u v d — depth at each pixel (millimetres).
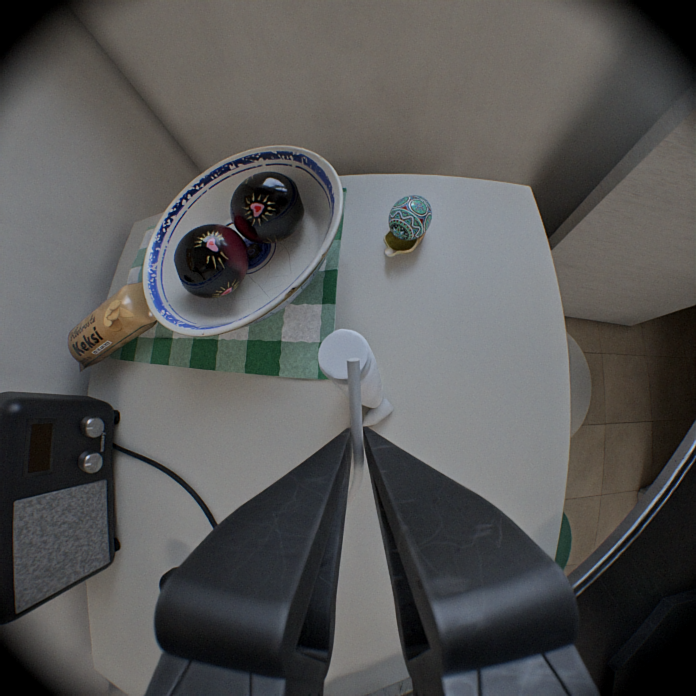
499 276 237
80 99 221
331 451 72
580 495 731
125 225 375
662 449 679
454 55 265
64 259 269
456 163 508
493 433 209
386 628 179
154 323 275
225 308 261
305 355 248
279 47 273
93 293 332
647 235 347
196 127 418
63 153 226
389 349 241
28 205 201
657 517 121
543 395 207
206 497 238
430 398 226
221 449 246
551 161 420
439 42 250
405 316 245
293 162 236
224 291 233
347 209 282
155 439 262
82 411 214
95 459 213
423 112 388
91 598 228
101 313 232
